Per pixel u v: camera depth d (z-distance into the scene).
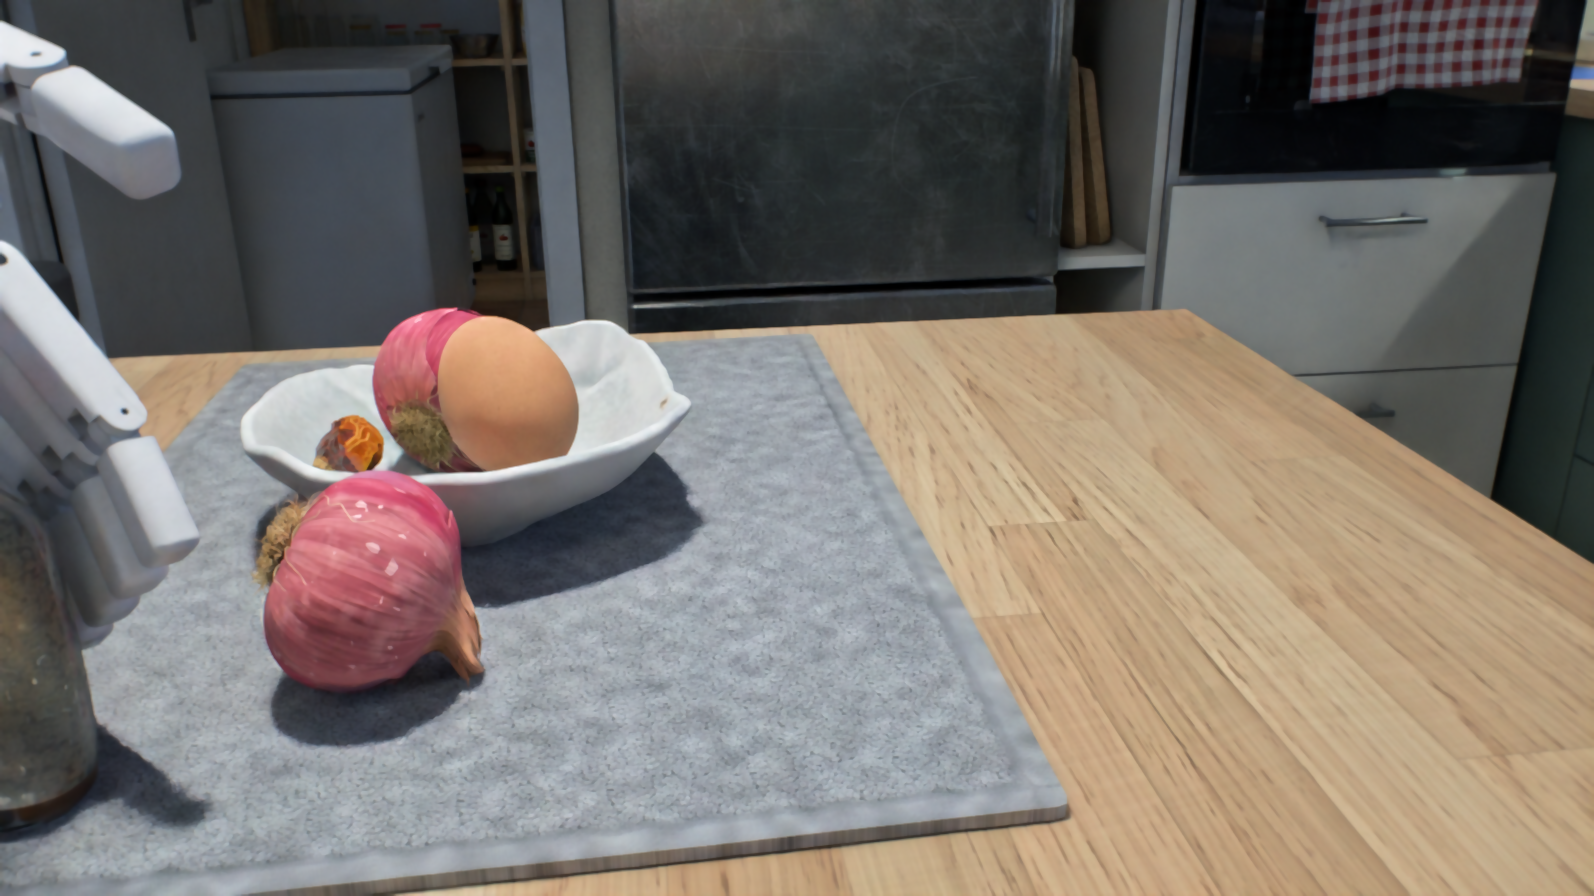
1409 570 0.441
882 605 0.413
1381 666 0.383
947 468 0.533
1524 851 0.304
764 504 0.490
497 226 4.313
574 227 2.325
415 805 0.319
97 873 0.296
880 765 0.332
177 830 0.311
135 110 0.237
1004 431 0.573
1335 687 0.372
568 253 2.341
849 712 0.355
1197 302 1.899
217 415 0.593
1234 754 0.342
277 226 3.302
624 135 1.630
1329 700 0.366
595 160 2.298
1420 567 0.443
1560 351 1.997
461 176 4.109
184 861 0.300
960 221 1.726
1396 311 1.946
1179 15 1.763
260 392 0.623
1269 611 0.415
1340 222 1.838
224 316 3.136
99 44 2.484
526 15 2.242
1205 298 1.898
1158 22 1.792
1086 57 2.081
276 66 3.298
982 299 1.770
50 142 2.289
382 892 0.295
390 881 0.294
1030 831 0.313
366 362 0.667
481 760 0.336
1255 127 1.797
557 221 2.317
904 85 1.652
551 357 0.421
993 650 0.394
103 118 0.233
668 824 0.311
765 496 0.497
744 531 0.467
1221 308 1.907
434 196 3.532
